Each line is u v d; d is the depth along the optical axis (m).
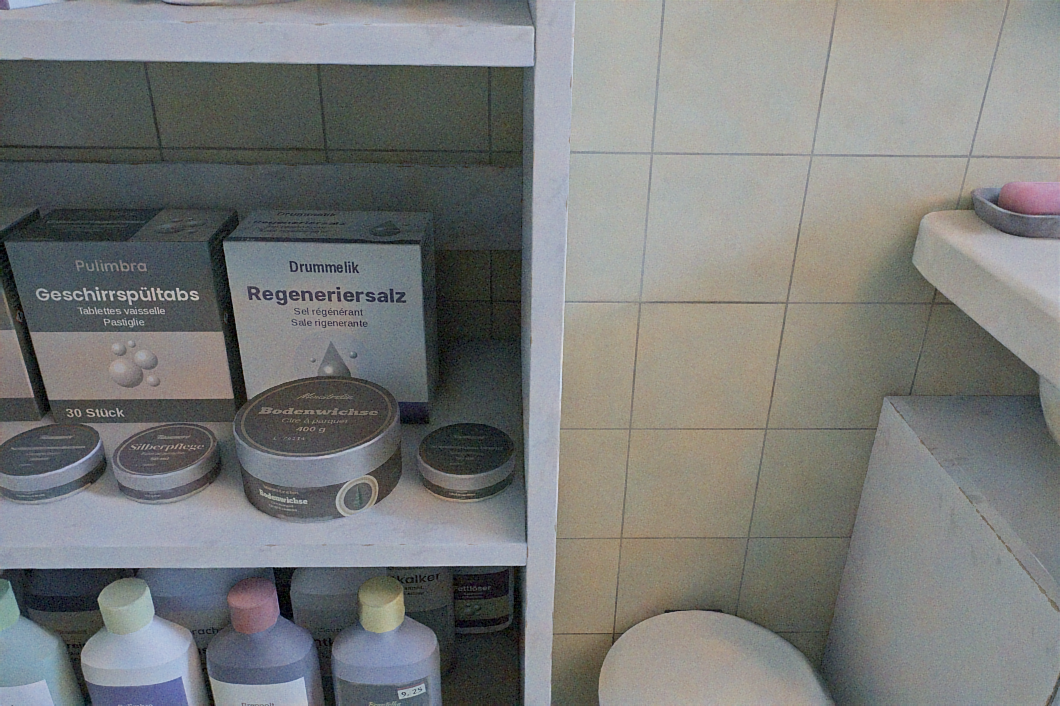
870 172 0.793
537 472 0.545
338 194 0.772
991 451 0.803
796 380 0.892
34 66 0.730
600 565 0.999
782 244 0.823
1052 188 0.732
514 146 0.773
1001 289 0.652
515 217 0.787
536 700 0.639
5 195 0.764
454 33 0.424
